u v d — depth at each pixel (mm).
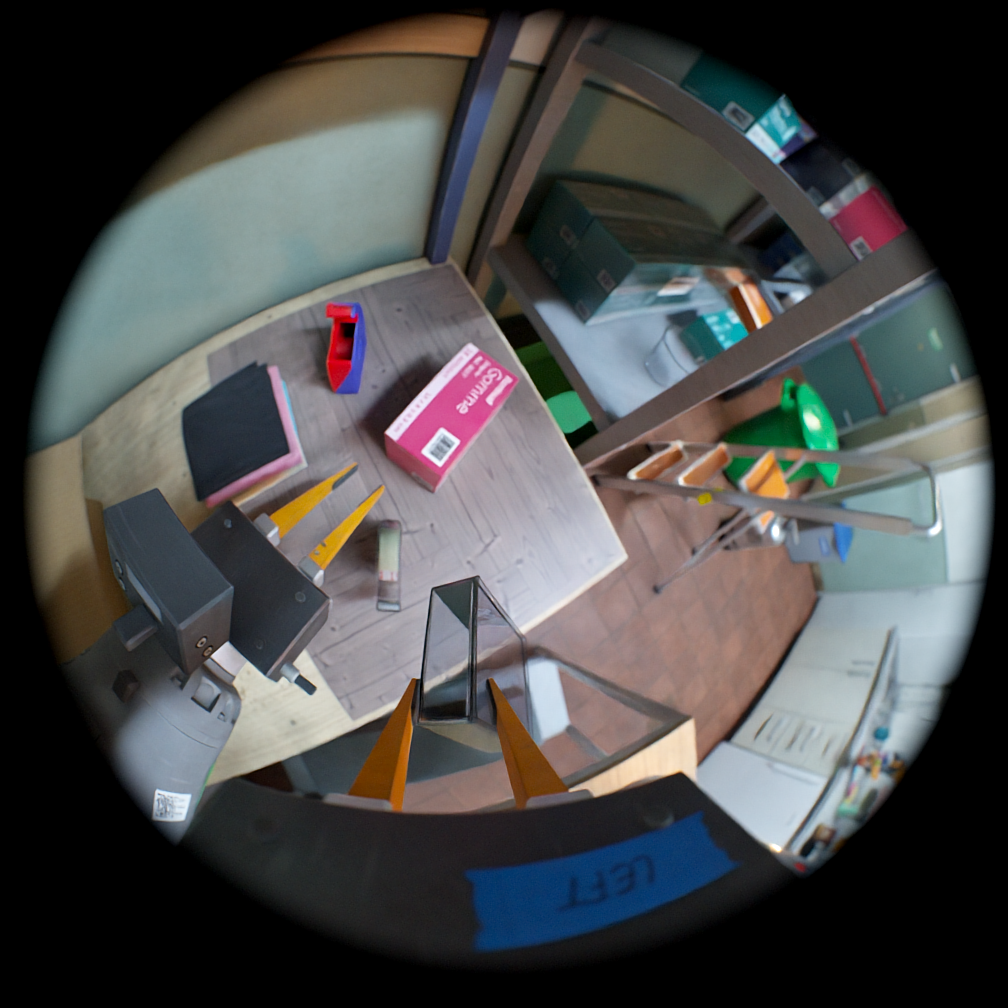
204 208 181
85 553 144
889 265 94
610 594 1458
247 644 145
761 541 1454
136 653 87
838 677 1199
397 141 249
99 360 209
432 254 464
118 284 163
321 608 184
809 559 1809
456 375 365
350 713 329
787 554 1979
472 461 440
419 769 856
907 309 1310
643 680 1424
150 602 72
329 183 263
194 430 314
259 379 359
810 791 736
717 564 1702
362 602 365
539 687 1134
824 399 2636
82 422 242
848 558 1728
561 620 1367
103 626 139
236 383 352
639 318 550
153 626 74
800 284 1036
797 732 1113
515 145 304
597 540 472
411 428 338
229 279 298
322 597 188
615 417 477
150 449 299
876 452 1793
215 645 102
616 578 1483
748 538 1527
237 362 364
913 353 1442
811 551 1777
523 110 258
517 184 359
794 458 974
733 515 1725
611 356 502
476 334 482
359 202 318
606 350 502
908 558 1218
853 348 2059
